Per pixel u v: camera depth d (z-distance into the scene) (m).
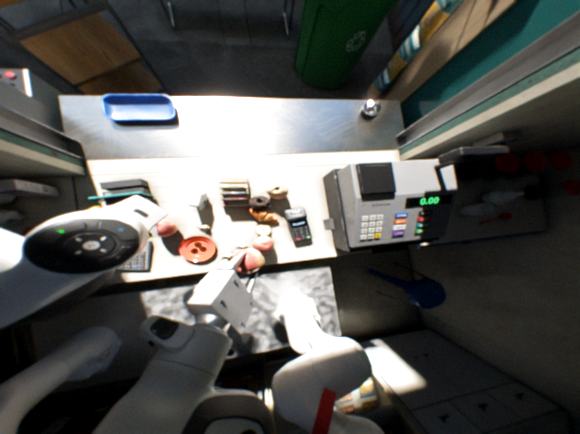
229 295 0.277
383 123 0.763
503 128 0.533
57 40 0.962
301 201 0.699
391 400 1.053
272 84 1.618
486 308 1.200
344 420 0.325
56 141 0.563
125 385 1.371
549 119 0.502
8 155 0.427
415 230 0.593
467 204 0.813
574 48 0.336
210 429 0.154
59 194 0.579
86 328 0.620
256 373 1.405
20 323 0.154
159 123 0.632
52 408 1.299
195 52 1.528
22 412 0.382
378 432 0.306
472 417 0.928
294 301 0.689
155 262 0.616
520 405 0.963
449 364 1.260
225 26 1.572
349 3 1.031
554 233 0.870
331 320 0.750
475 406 0.978
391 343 1.521
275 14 1.643
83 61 0.978
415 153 0.693
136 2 1.471
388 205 0.541
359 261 1.686
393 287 1.730
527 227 0.860
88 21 0.987
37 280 0.140
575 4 0.379
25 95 0.529
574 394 0.890
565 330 0.885
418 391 1.090
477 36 0.534
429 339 1.526
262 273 0.741
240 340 0.694
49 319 0.605
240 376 1.383
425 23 0.620
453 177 0.563
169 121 0.637
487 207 0.741
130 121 0.618
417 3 1.520
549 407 0.941
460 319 1.381
